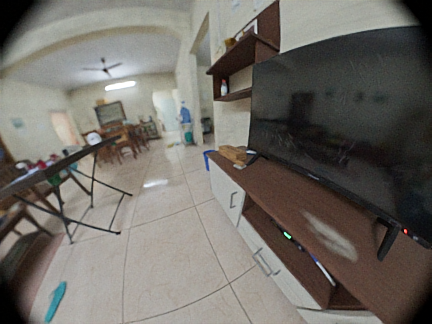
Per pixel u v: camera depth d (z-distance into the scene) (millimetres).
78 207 710
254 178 389
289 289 223
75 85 1532
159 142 3269
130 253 460
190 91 1893
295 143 302
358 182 152
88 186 1083
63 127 2665
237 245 539
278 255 273
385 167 94
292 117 283
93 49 861
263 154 456
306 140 265
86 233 494
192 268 432
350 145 158
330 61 127
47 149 1088
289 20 211
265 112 374
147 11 622
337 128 176
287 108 287
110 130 1788
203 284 364
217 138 1339
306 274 198
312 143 250
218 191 688
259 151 475
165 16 772
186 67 1713
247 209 470
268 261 323
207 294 323
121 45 1135
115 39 921
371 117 101
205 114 4028
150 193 986
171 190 1027
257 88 363
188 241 571
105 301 199
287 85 254
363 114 114
